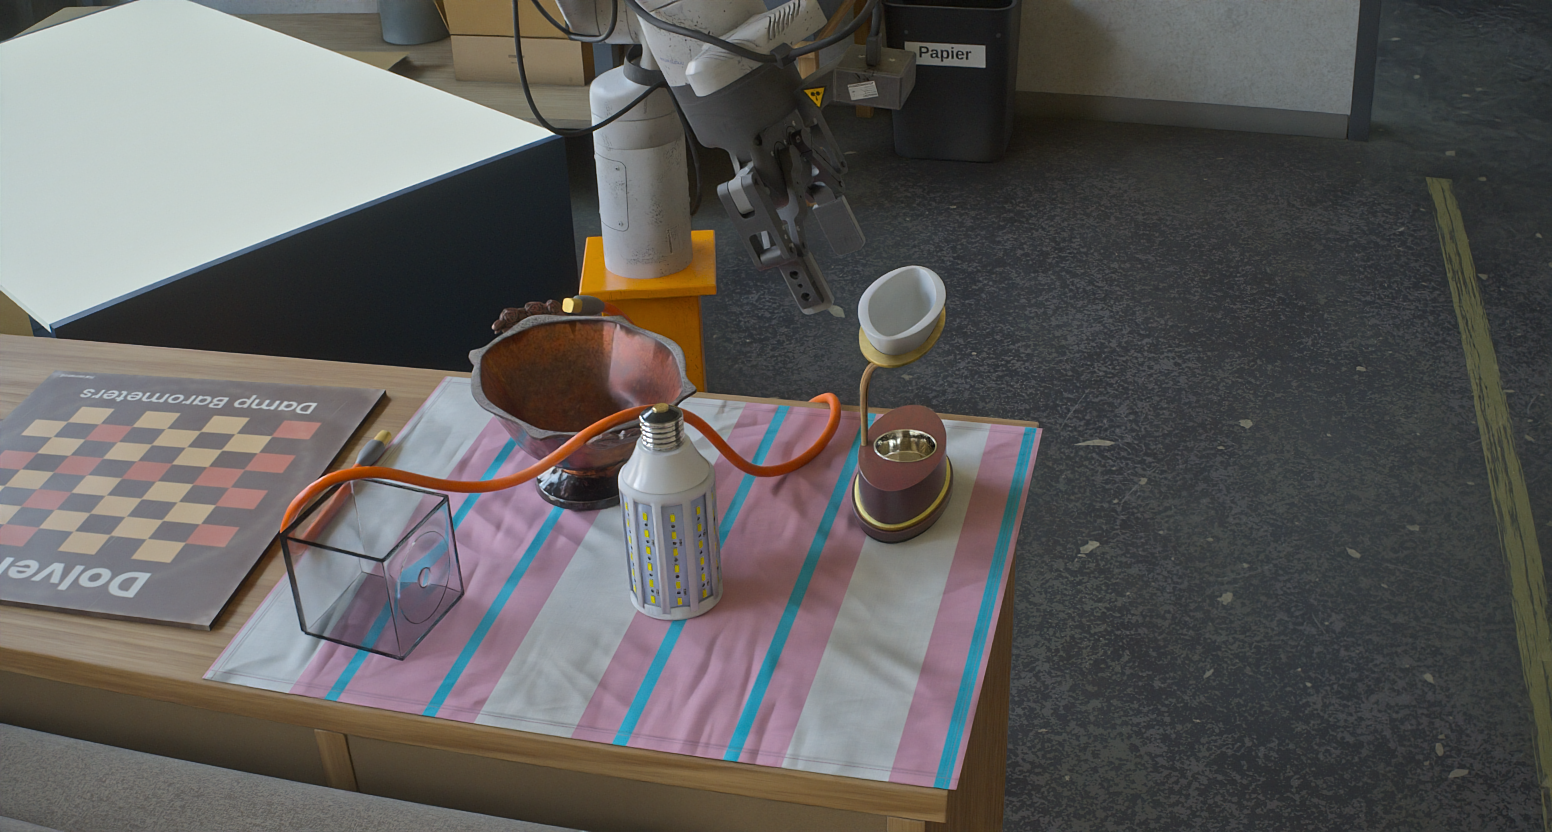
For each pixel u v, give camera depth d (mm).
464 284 2589
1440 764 2065
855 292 3272
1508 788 2015
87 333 2180
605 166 1741
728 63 990
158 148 2696
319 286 2411
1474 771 2048
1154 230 3463
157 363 1436
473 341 2640
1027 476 1218
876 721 1000
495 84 3741
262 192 2497
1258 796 2043
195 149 2678
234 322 2334
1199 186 3652
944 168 3784
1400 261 3303
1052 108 4018
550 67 3697
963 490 1207
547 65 3697
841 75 1028
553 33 3649
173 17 3370
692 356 1831
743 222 1047
